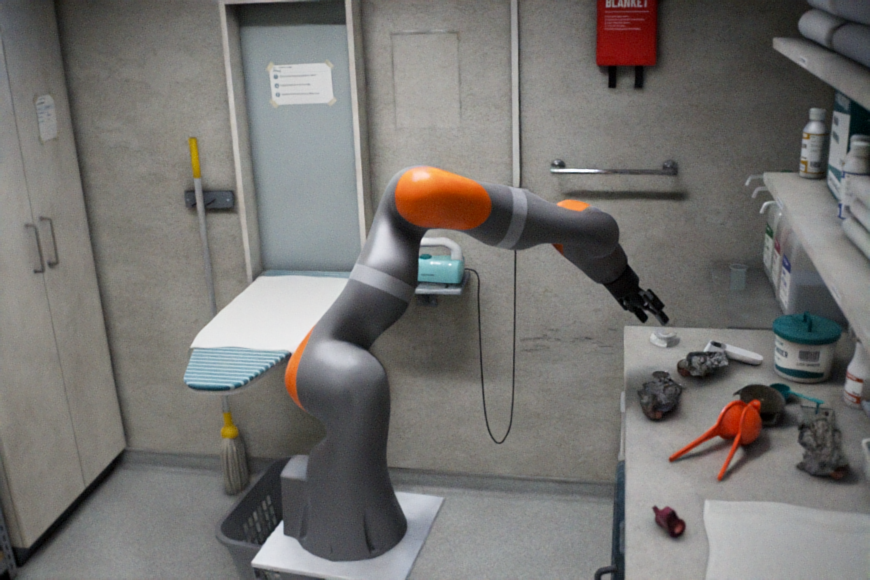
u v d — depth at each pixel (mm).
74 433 3283
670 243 2995
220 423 3551
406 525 2012
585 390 3228
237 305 2906
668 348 2394
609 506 3322
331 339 1878
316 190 3141
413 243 1945
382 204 1954
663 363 2310
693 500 1733
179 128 3162
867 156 1894
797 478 1786
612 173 2875
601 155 2937
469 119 2974
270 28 2976
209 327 2737
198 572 3033
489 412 3325
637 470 1843
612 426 3257
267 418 3504
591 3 2783
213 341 2643
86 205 3330
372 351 3324
